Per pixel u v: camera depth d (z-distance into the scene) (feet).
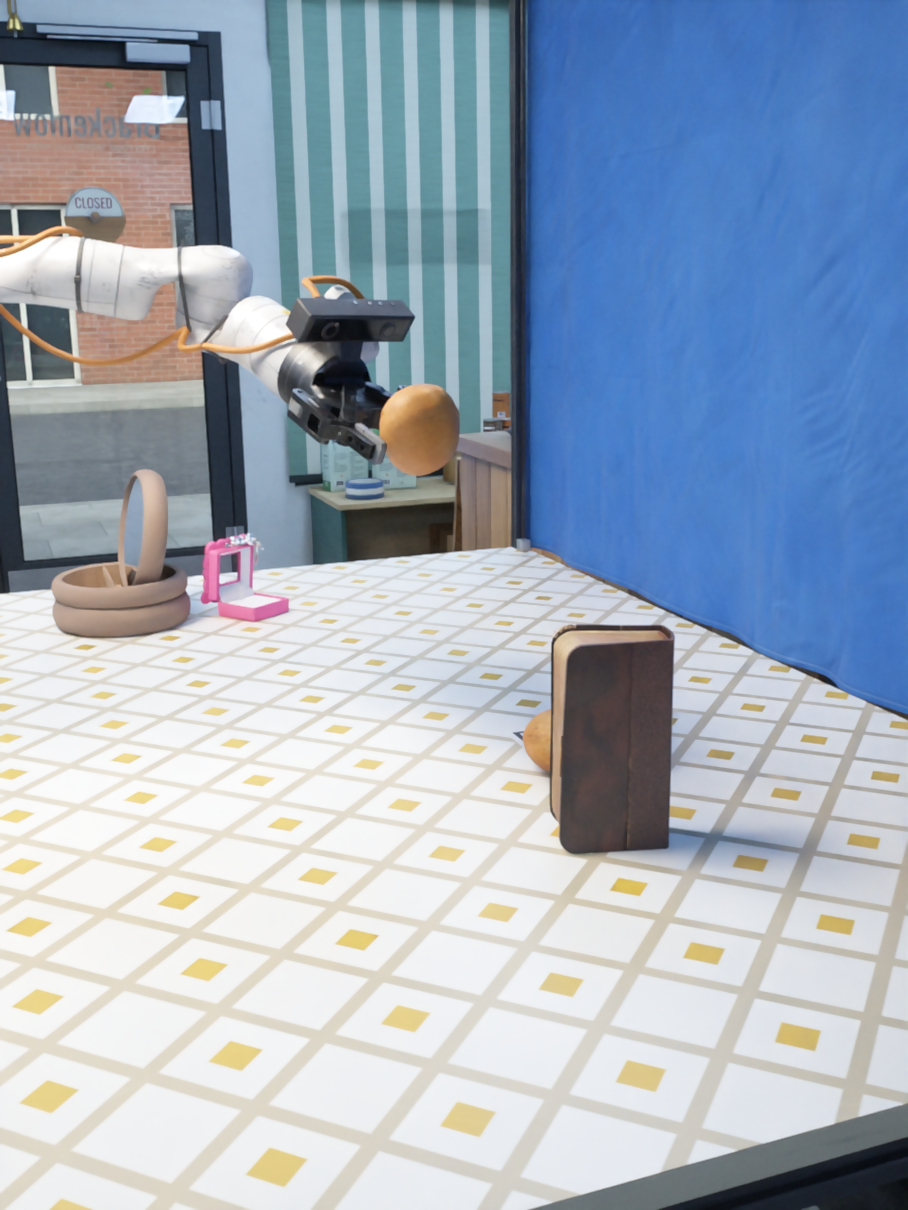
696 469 5.378
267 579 6.428
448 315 17.169
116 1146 2.206
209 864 3.274
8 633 5.501
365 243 16.576
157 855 3.331
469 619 5.604
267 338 3.923
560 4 6.182
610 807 3.278
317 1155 2.174
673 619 5.548
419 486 16.965
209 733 4.232
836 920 2.937
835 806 3.567
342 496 16.271
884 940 2.845
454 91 16.545
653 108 5.469
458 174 16.800
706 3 4.973
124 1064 2.438
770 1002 2.610
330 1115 2.278
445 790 3.725
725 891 3.084
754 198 4.845
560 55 6.238
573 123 6.123
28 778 3.869
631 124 5.651
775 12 4.598
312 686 4.708
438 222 16.845
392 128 16.378
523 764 3.915
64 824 3.533
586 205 6.071
